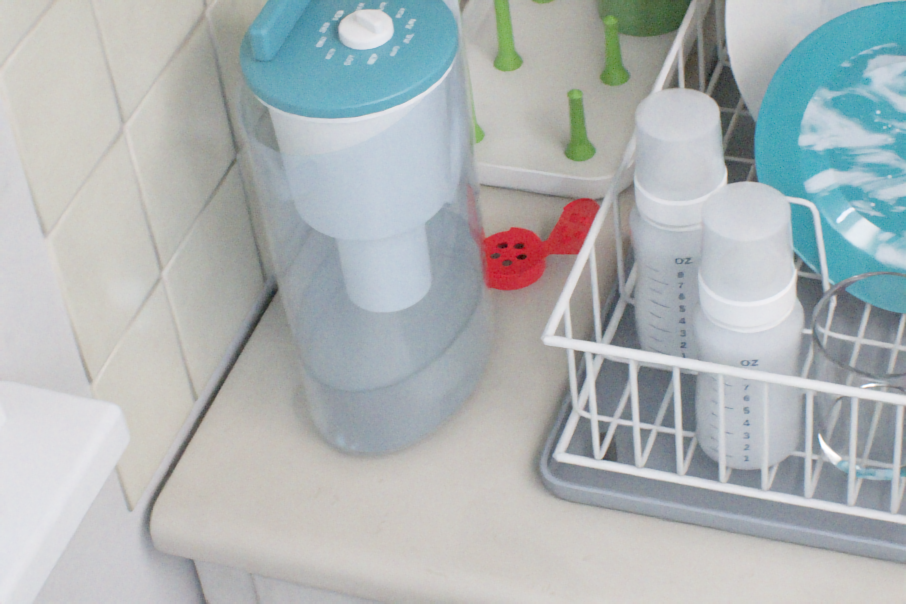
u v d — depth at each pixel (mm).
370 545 1244
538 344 1348
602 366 1321
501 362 1341
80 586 1238
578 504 1246
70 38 1124
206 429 1330
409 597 1236
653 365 1287
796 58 1243
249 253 1383
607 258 1398
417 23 1178
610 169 1454
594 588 1199
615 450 1255
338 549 1246
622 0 1547
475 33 1588
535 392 1318
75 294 1173
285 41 1181
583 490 1234
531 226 1431
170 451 1326
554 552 1222
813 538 1190
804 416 1268
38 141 1109
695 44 1555
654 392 1299
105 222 1193
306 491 1281
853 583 1175
